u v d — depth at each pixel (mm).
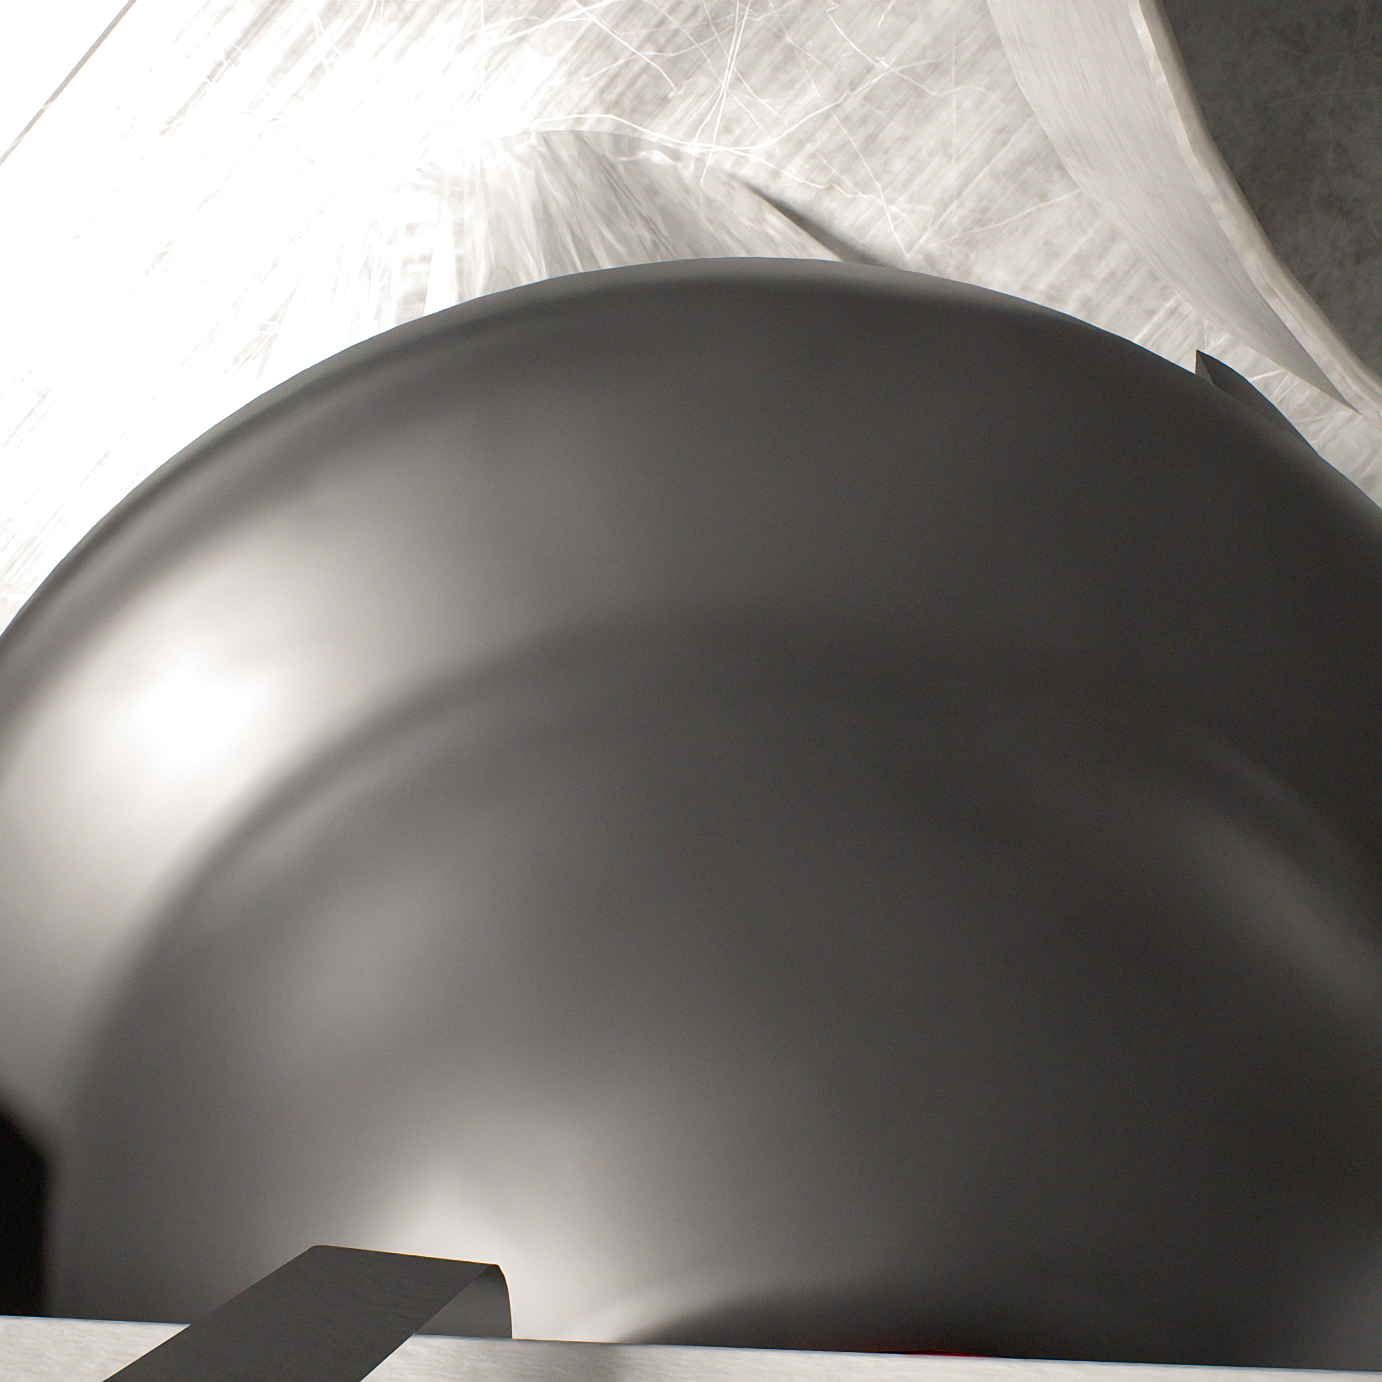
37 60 384
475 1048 82
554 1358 55
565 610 96
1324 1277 81
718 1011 80
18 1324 55
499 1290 61
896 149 291
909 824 85
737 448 99
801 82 288
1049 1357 77
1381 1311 82
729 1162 77
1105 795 90
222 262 289
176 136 284
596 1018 81
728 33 286
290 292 290
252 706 98
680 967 81
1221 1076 82
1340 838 100
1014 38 274
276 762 97
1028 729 92
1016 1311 76
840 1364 55
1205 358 127
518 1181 79
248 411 107
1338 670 103
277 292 290
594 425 99
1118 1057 81
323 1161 82
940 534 98
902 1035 79
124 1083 95
